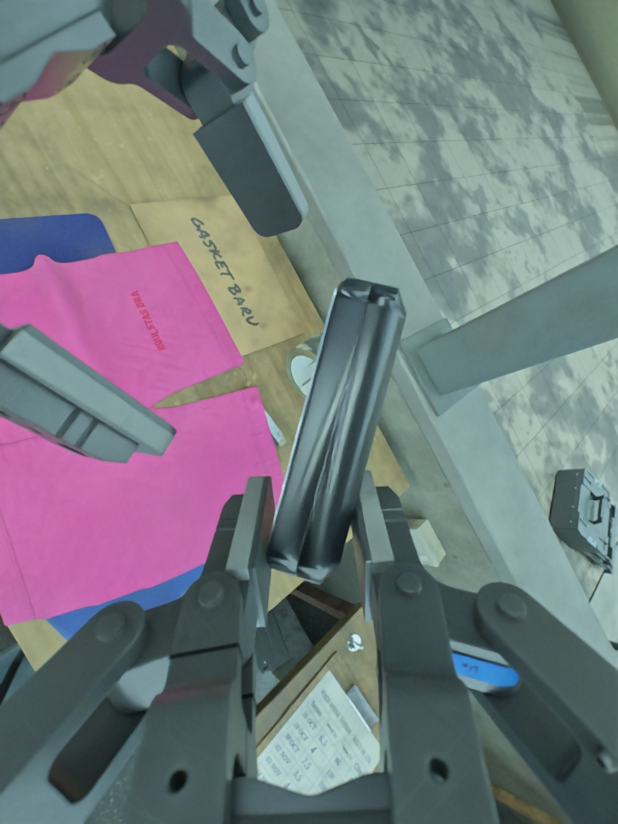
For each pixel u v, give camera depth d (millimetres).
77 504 412
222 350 536
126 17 80
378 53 2423
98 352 449
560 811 804
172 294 519
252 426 532
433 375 588
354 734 657
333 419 90
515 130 3237
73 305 437
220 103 100
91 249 482
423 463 652
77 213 486
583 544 2086
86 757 66
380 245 619
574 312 401
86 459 426
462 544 667
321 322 645
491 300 2391
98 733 69
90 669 62
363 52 2337
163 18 77
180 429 485
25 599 370
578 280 386
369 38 2413
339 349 90
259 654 1005
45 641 374
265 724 594
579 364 2795
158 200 547
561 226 3237
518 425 2220
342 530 92
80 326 437
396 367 596
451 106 2749
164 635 72
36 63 59
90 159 511
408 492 722
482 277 2402
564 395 2575
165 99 100
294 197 116
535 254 2857
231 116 100
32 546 384
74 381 65
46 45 60
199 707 52
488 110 3058
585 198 3710
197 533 465
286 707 616
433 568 770
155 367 488
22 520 385
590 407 2725
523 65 3747
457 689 52
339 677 668
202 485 481
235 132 104
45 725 55
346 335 90
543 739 64
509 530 614
